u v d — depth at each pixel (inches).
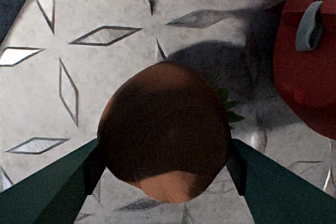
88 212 6.37
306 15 4.04
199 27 5.50
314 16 3.92
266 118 6.21
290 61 4.66
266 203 3.16
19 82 5.40
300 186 3.20
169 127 3.93
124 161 4.14
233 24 5.55
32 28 5.15
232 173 4.60
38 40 5.22
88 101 5.66
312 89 3.97
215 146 4.09
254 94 6.02
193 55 5.64
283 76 4.74
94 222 6.46
